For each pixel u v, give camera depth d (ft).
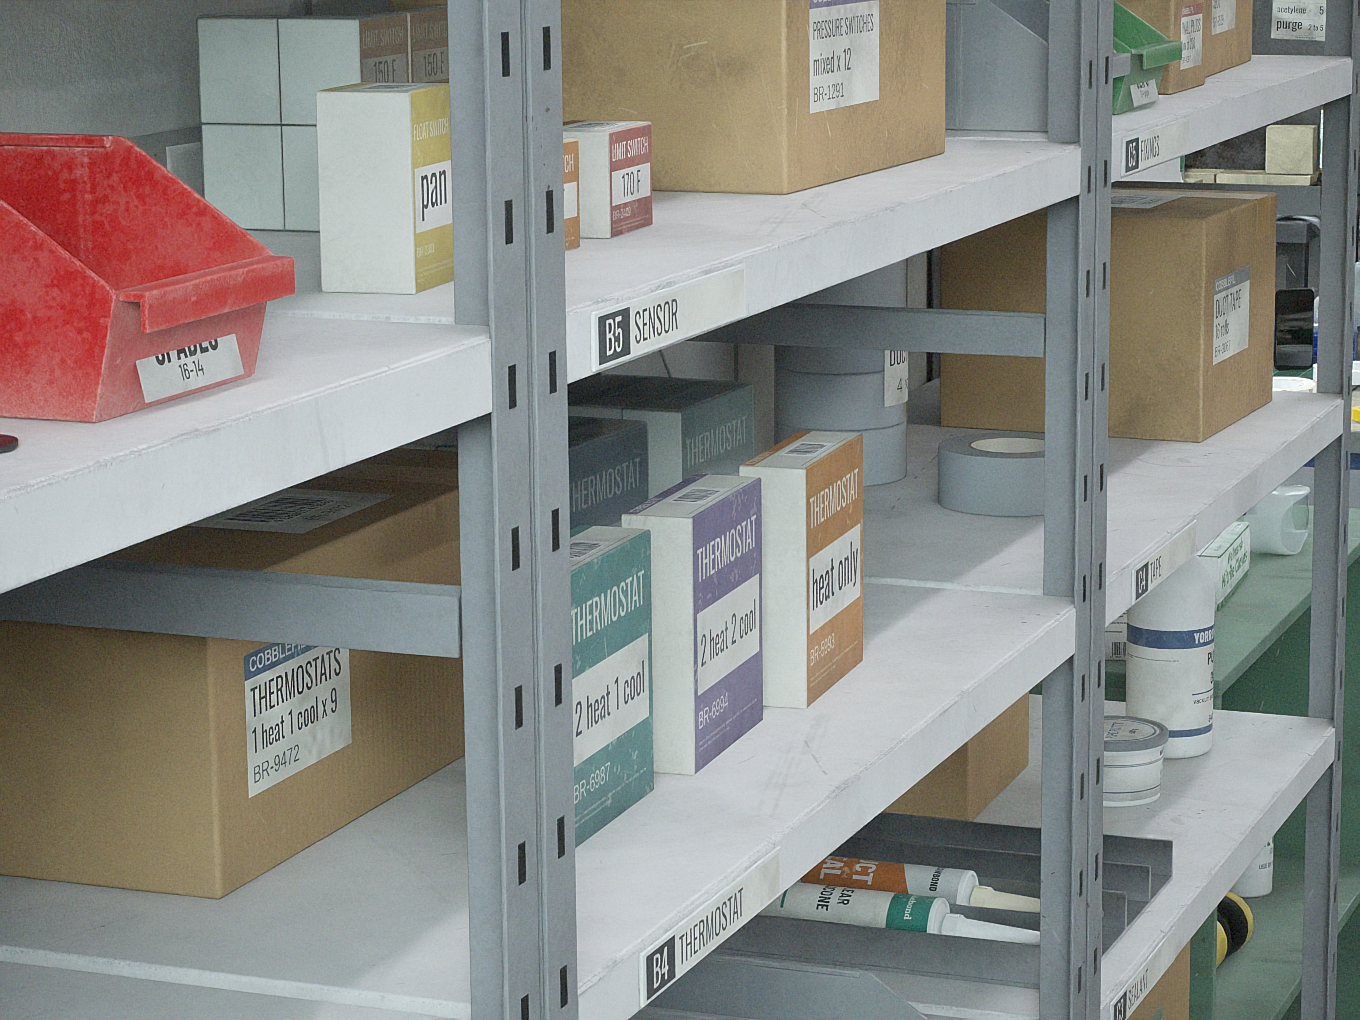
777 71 7.073
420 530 6.812
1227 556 13.167
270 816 6.290
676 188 7.212
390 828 6.572
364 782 6.645
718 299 5.996
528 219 5.270
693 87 7.155
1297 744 11.401
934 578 8.724
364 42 6.457
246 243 4.754
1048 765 8.606
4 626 6.190
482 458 5.323
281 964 5.784
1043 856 8.656
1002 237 10.746
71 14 6.702
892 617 8.295
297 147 6.515
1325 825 11.809
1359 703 15.114
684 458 8.080
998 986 9.042
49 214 4.862
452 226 5.778
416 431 4.938
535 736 5.425
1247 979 13.725
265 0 7.416
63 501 4.069
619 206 6.415
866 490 9.903
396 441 4.880
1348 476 11.544
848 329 8.578
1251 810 10.639
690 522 6.816
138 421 4.431
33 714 6.202
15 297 4.418
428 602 5.389
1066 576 8.499
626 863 6.331
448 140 5.742
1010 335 8.425
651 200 6.574
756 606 7.250
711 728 7.001
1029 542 9.153
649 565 6.711
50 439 4.304
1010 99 8.561
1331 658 11.694
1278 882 14.985
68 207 4.848
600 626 6.477
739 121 7.127
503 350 5.190
